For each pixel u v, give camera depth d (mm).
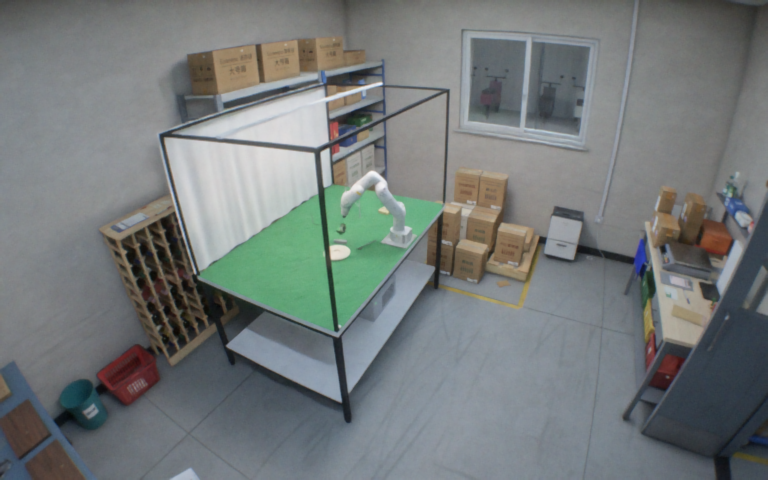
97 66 2067
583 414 2311
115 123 2290
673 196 2695
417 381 2703
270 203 3024
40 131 1854
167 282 2898
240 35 3034
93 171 2229
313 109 3233
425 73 4118
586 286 3553
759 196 2106
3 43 1528
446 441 2250
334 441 2282
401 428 2357
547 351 2864
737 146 2579
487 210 4029
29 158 1830
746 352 1518
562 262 3943
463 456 2146
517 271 3668
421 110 4348
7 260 1808
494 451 2155
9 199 1768
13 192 1782
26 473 1195
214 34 2803
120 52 2177
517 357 2839
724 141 2840
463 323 3224
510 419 2353
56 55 1815
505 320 3222
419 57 4063
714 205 2955
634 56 2983
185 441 2230
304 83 3928
